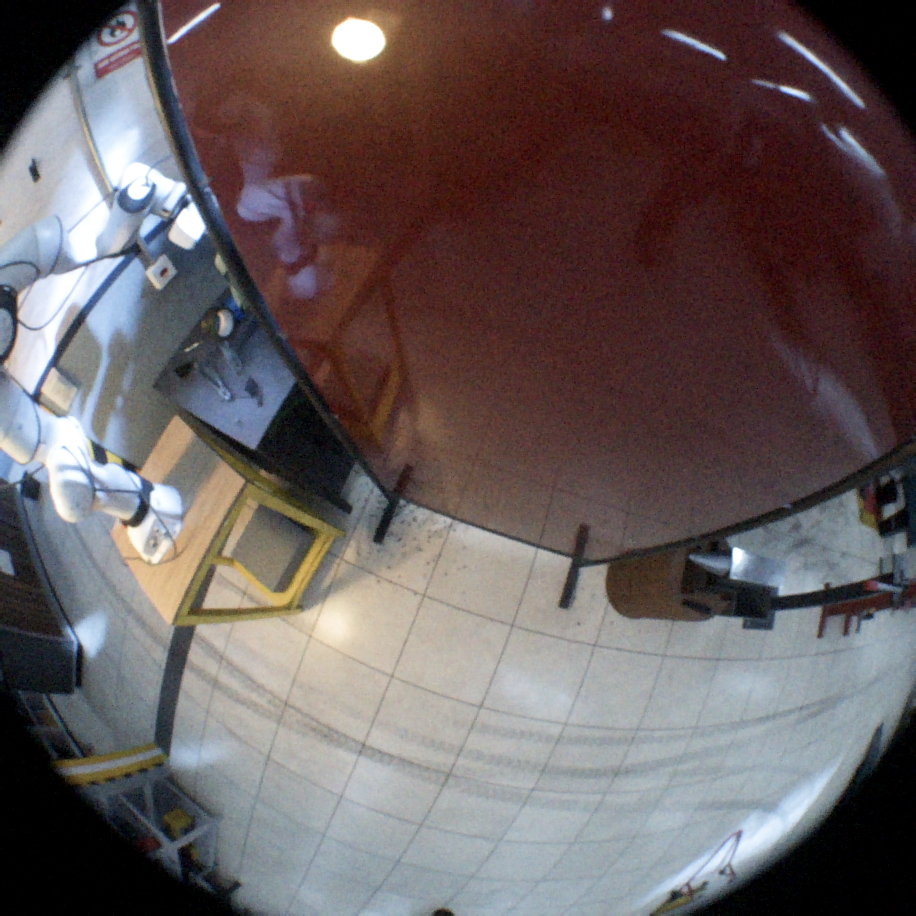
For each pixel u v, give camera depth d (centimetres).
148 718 72.1
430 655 117.8
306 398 147.7
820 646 94.6
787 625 109.3
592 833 64.0
